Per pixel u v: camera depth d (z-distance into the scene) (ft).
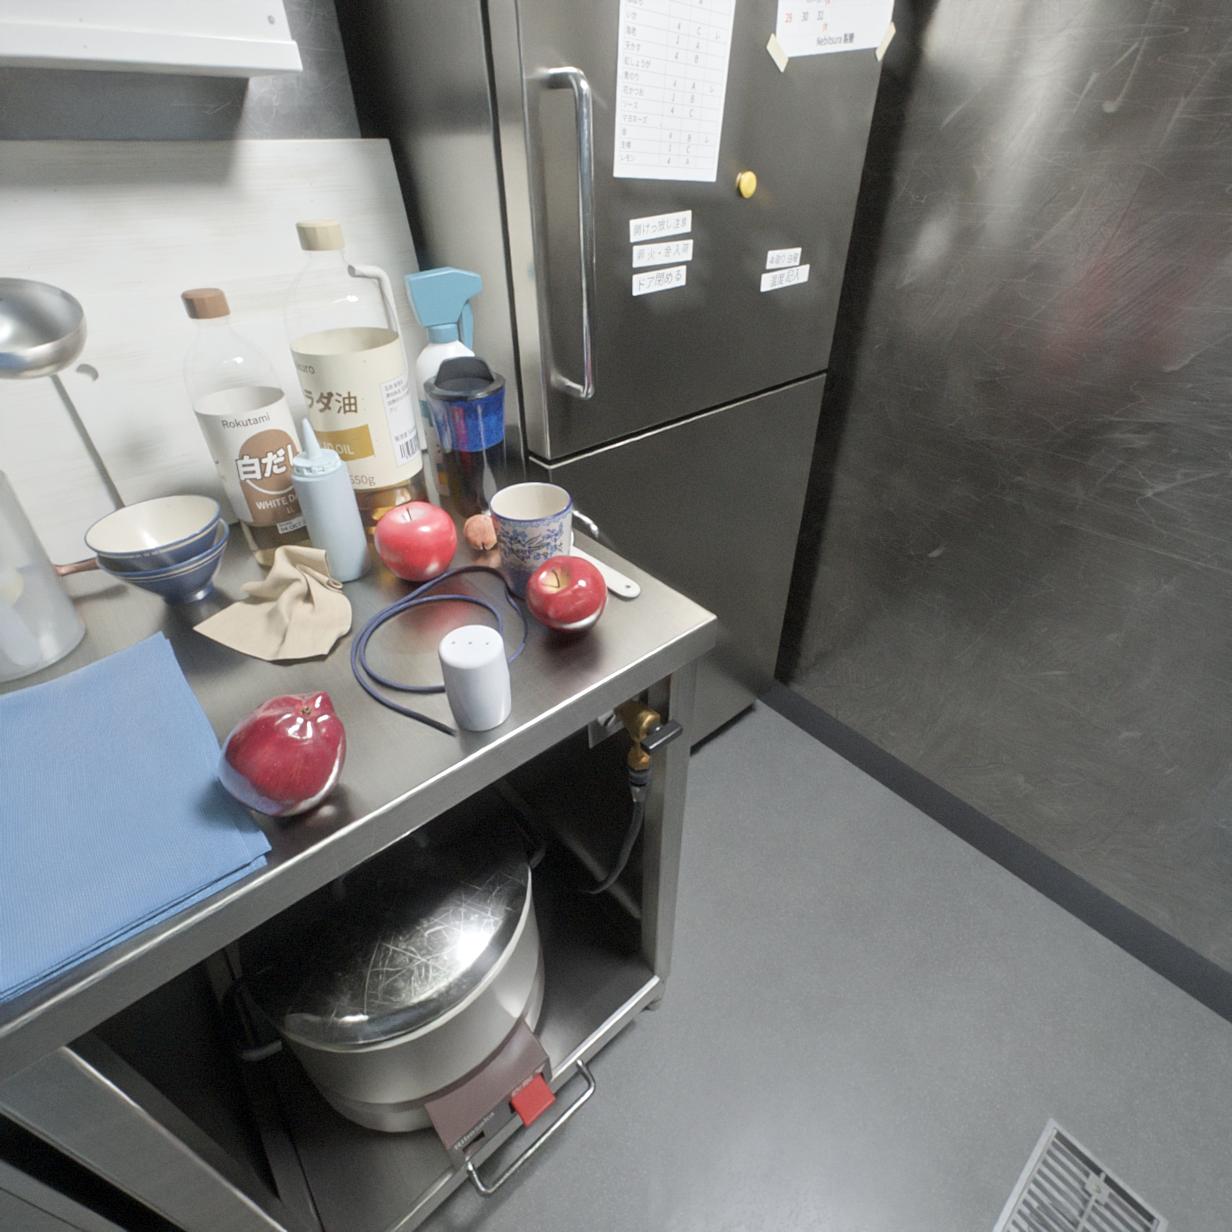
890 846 4.599
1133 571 3.186
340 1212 2.687
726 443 3.517
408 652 1.971
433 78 2.359
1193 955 3.715
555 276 2.416
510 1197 3.118
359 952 2.405
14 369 1.510
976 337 3.307
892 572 4.226
